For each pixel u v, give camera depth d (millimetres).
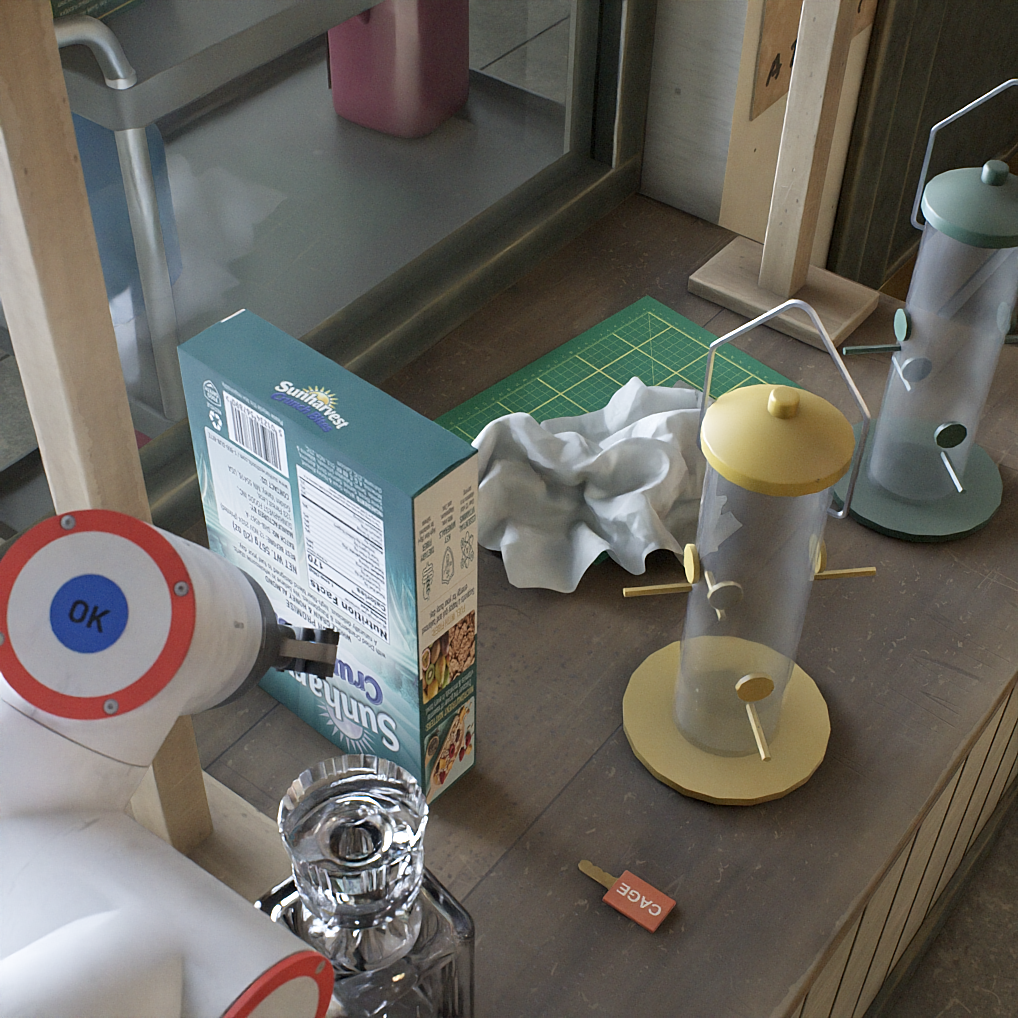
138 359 1562
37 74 623
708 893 1005
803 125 1342
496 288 1475
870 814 1053
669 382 1388
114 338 728
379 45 1807
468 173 1835
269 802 1050
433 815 1045
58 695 566
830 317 1440
